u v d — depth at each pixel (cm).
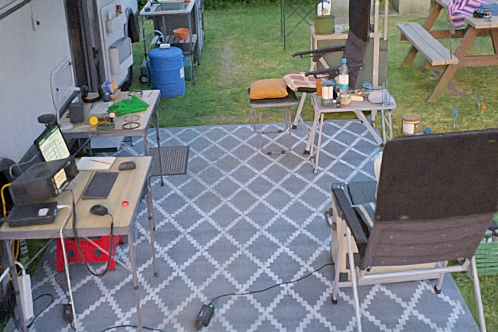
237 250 411.8
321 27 594.1
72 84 480.6
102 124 413.2
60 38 460.0
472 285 367.6
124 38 589.4
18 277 320.2
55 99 438.9
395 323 339.6
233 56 843.1
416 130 570.8
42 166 333.2
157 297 370.4
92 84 554.2
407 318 342.9
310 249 408.5
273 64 796.5
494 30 654.5
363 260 296.8
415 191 264.2
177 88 696.9
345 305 355.3
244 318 349.1
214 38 940.1
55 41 448.1
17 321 335.0
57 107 410.1
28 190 316.6
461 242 290.7
